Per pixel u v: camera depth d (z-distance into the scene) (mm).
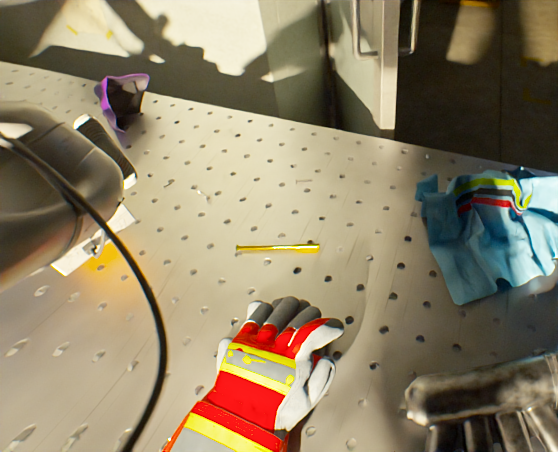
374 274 601
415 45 831
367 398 464
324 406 453
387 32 761
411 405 412
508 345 520
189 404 444
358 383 479
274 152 802
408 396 421
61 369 478
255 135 841
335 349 513
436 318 550
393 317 550
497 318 553
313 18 1498
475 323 545
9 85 958
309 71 1543
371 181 747
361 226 668
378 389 473
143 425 131
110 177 244
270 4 1162
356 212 690
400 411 461
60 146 225
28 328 515
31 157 198
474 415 402
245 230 655
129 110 879
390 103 875
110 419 440
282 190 724
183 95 1395
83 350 489
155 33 1247
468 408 401
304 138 838
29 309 532
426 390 415
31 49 1453
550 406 410
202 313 548
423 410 402
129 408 444
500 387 410
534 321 547
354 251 630
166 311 535
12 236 178
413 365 499
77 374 472
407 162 790
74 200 207
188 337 509
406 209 698
